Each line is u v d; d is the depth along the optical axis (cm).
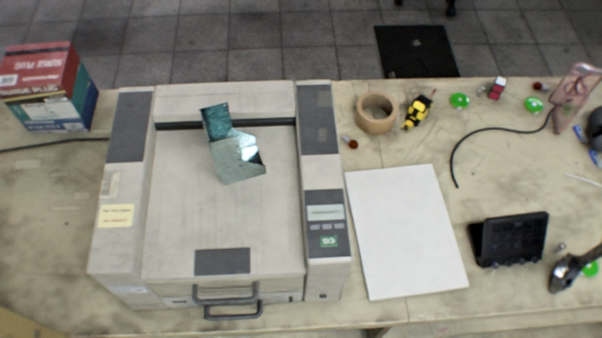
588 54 256.2
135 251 69.7
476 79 120.8
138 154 77.8
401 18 266.6
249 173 78.6
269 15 265.4
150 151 80.6
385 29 261.2
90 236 95.8
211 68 243.2
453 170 106.0
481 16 269.8
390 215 98.5
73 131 108.7
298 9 268.6
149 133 80.6
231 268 71.7
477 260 93.6
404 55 250.8
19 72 95.7
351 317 88.4
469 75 244.6
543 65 250.3
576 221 99.8
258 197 78.6
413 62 248.3
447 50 253.8
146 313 87.9
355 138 110.1
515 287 91.9
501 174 105.7
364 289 91.3
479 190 103.4
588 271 92.6
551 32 264.7
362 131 111.2
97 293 89.6
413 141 110.0
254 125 85.6
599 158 107.4
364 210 99.0
